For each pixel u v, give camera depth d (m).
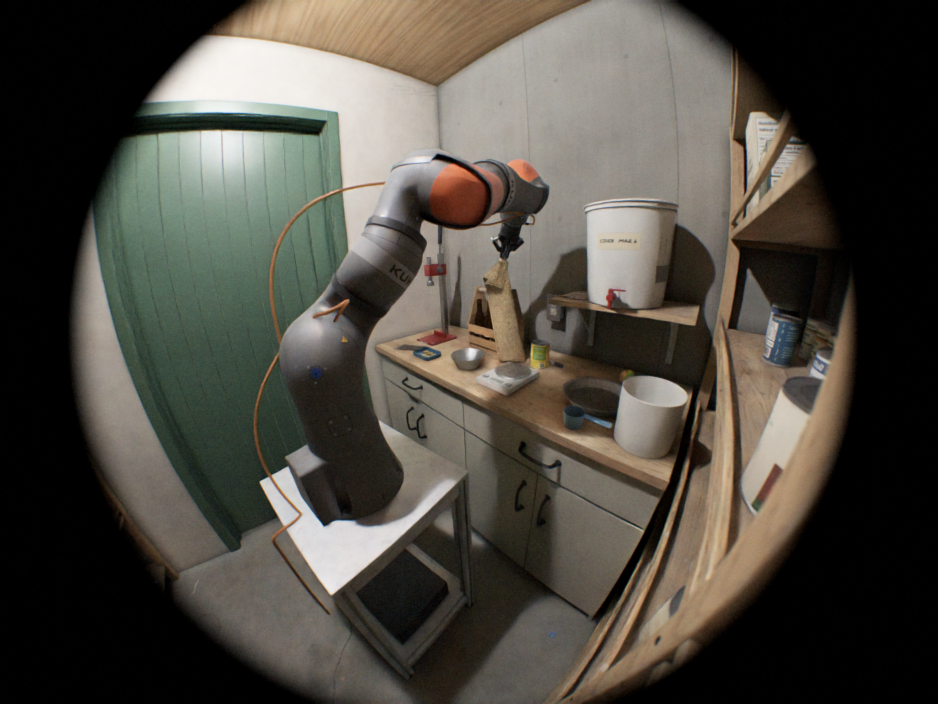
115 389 0.651
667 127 0.680
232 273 0.984
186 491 0.870
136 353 0.699
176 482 0.838
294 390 0.430
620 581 0.792
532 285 1.259
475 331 1.321
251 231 1.002
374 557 0.439
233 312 1.016
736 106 0.372
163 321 0.816
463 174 0.443
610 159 0.855
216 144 0.807
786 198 0.145
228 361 1.031
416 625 0.709
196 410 0.951
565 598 0.825
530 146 1.070
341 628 0.778
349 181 1.177
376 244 0.454
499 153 1.194
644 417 0.530
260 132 0.912
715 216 0.664
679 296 0.811
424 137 1.388
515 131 1.098
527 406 0.815
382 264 0.459
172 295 0.827
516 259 1.289
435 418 1.188
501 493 0.960
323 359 0.428
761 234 0.404
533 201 0.714
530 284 1.266
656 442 0.529
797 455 0.067
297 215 0.487
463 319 1.692
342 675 0.600
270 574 0.953
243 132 0.865
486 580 1.009
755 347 0.534
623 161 0.824
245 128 0.865
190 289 0.875
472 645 0.743
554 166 1.021
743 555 0.076
